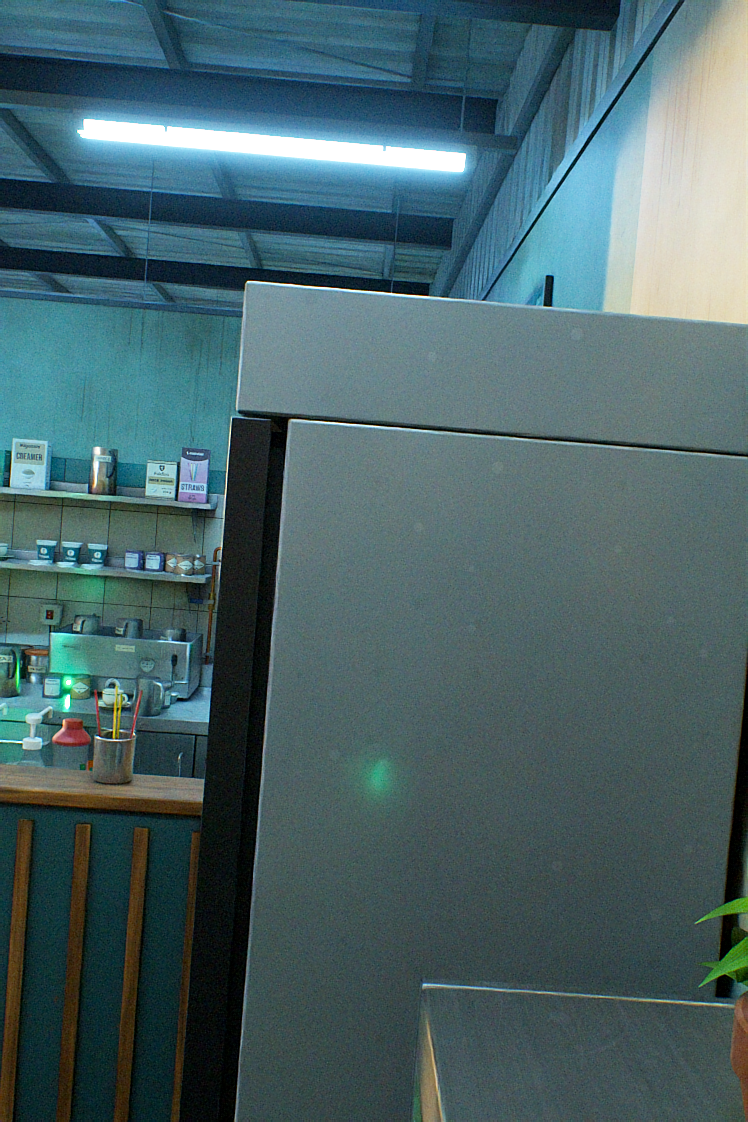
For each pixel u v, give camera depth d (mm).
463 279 6070
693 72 1760
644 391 1250
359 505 1247
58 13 4364
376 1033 1277
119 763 2143
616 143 2284
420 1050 904
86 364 4575
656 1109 769
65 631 4443
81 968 2089
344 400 1241
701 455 1255
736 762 1274
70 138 5950
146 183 6656
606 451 1252
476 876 1271
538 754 1267
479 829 1269
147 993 2101
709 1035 889
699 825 1276
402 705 1260
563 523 1254
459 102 4678
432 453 1247
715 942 1283
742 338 1250
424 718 1261
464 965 1276
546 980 1280
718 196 1582
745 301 1435
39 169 6549
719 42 1635
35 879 2084
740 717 1271
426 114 4677
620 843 1274
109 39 4571
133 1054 2106
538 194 3582
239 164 6176
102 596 4623
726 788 1274
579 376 1247
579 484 1253
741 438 1255
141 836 2077
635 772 1271
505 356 1243
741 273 1459
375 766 1262
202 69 4789
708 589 1262
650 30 2068
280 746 1258
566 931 1277
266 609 1262
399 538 1250
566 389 1247
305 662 1254
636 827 1274
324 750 1260
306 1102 1279
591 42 2862
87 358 4574
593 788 1270
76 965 2085
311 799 1262
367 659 1256
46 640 4626
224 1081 1288
